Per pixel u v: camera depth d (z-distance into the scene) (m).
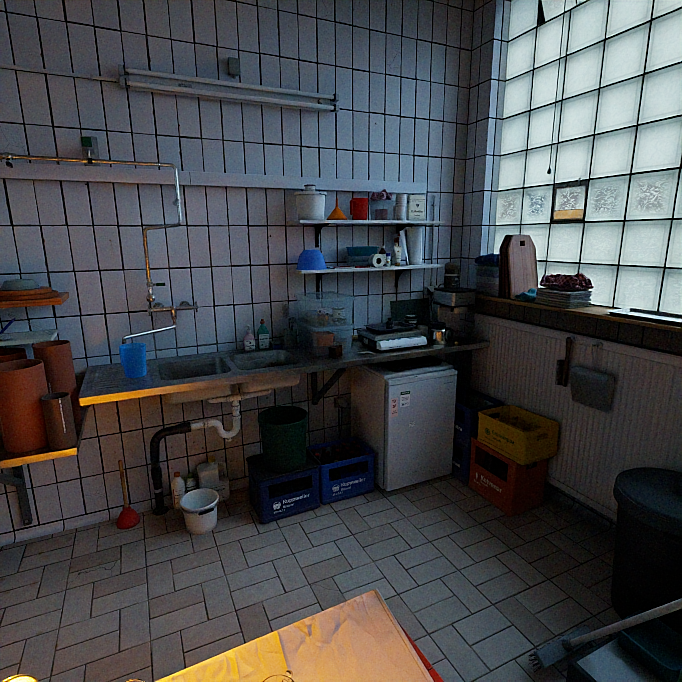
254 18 2.599
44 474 2.621
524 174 3.103
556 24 2.761
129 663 1.846
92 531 2.682
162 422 2.853
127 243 2.559
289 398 3.200
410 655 1.033
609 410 2.443
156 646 1.922
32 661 1.859
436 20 3.085
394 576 2.304
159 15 2.400
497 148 3.259
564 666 1.815
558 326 2.654
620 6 2.410
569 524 2.703
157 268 2.655
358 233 3.165
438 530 2.661
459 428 3.128
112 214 2.497
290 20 2.685
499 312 3.072
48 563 2.421
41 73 2.241
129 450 2.800
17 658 1.873
